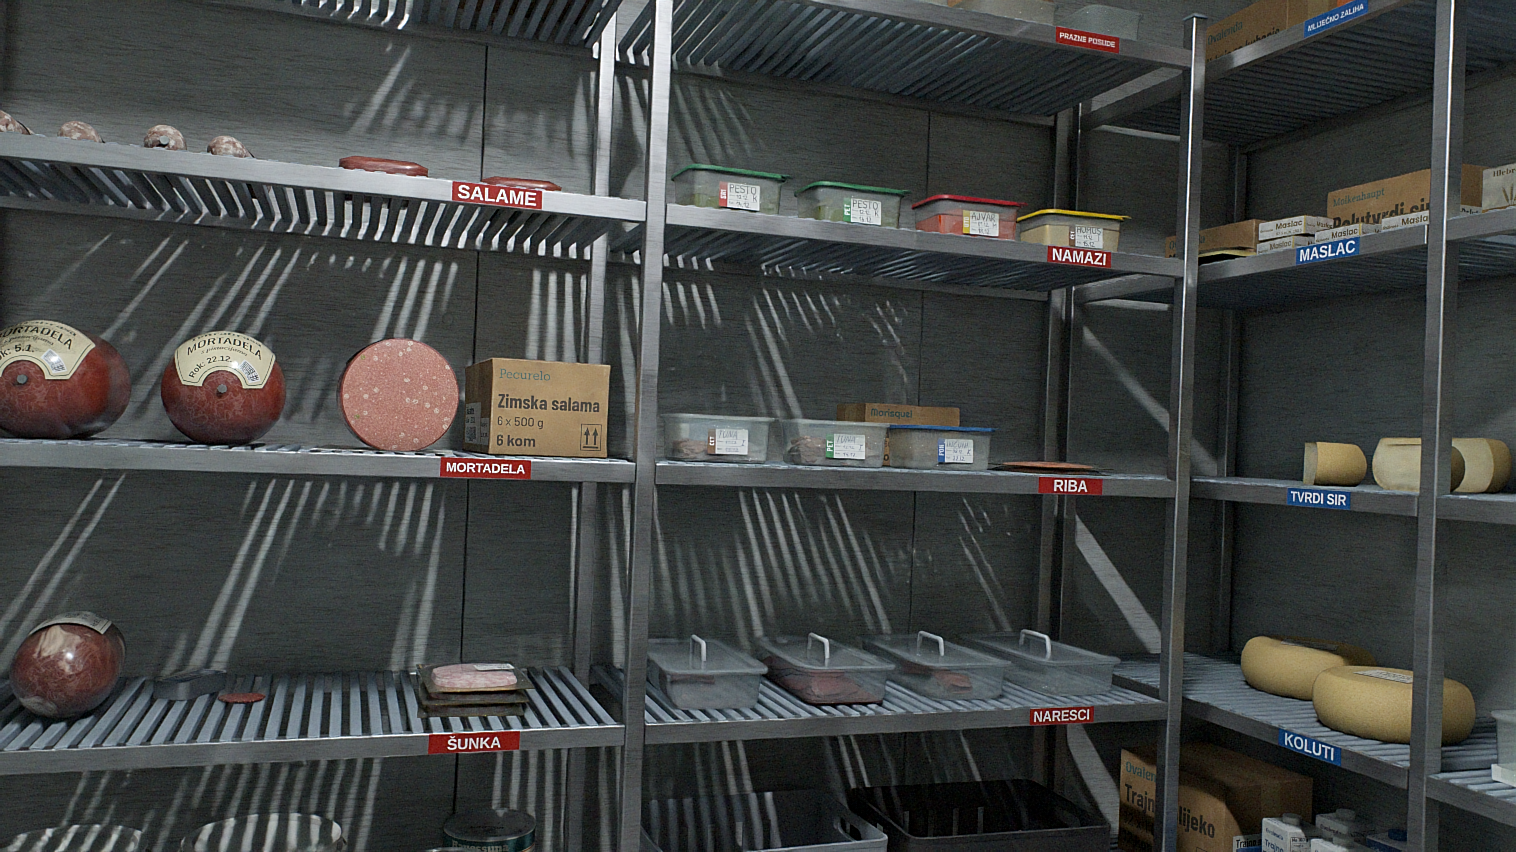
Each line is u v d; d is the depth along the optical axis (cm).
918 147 247.3
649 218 179.2
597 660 225.4
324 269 208.8
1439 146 170.5
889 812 230.1
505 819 207.9
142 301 199.3
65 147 153.3
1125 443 264.8
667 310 229.6
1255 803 226.2
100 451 154.8
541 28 213.7
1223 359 271.8
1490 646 211.3
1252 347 270.2
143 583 199.6
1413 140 231.2
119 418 198.3
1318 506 188.8
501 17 205.8
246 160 160.5
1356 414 241.5
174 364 165.6
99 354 166.3
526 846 201.8
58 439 167.5
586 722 178.3
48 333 160.5
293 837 180.0
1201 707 212.5
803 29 208.4
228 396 164.6
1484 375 214.6
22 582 193.7
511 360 181.1
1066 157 253.4
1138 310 265.8
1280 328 262.3
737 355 234.4
